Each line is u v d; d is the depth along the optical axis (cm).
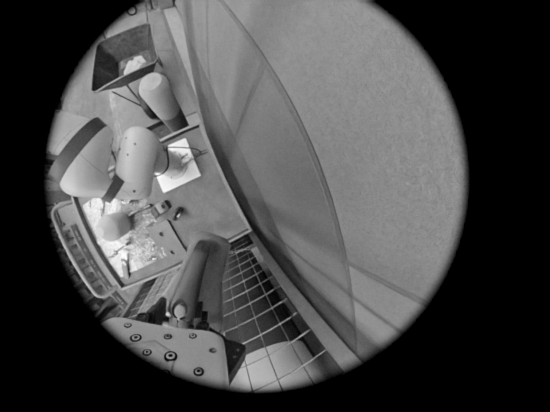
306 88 7.6
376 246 7.3
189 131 53.6
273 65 8.9
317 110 7.8
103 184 16.4
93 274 76.8
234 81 16.6
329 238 13.0
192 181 53.8
